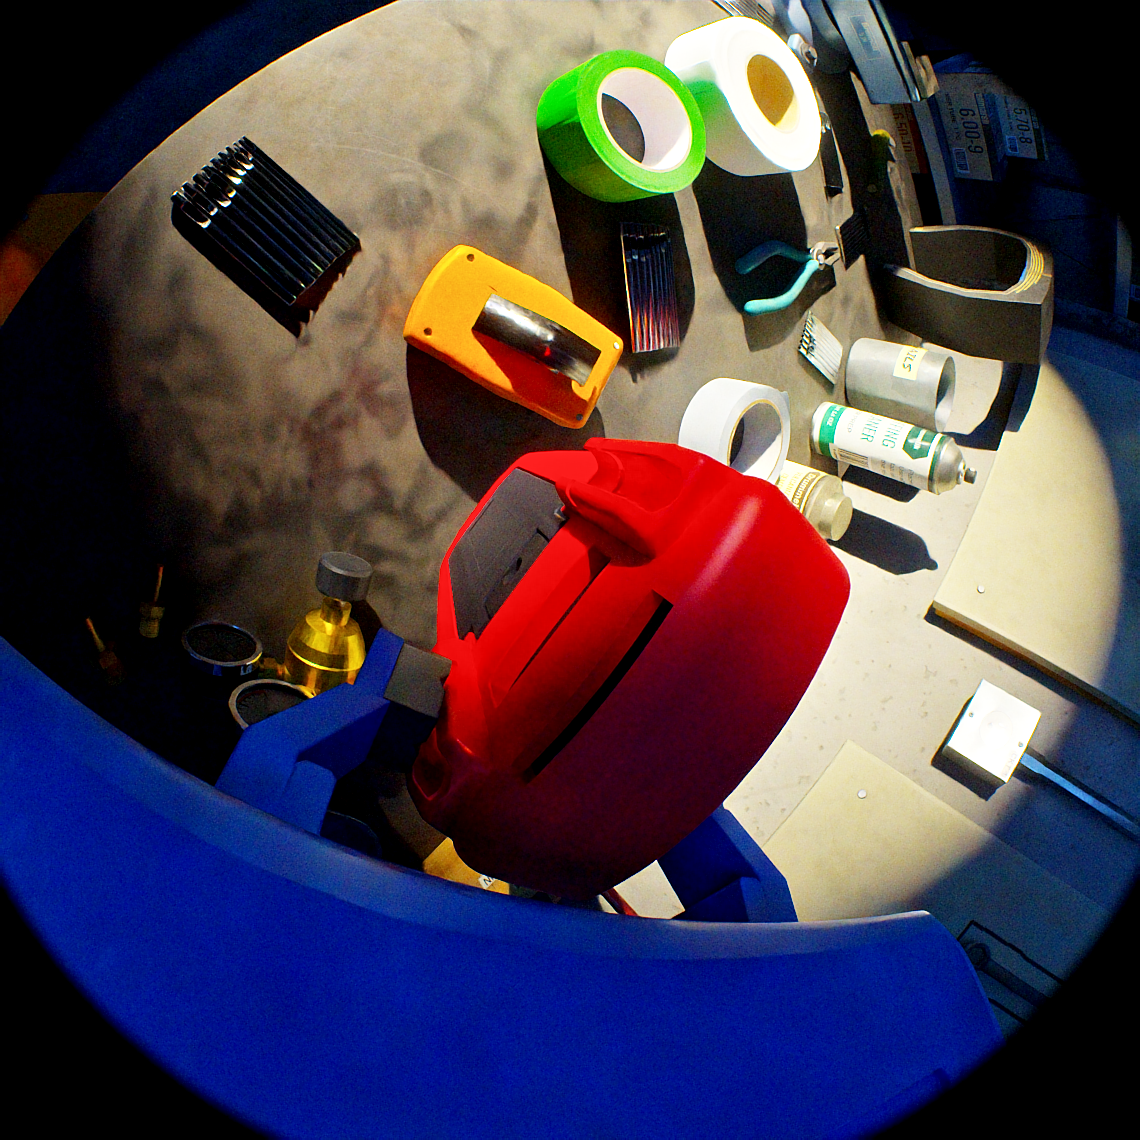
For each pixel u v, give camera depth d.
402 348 0.262
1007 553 0.433
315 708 0.062
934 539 0.539
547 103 0.220
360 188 0.205
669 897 0.477
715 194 0.333
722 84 0.230
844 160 0.403
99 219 0.126
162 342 0.180
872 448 0.474
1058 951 0.184
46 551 0.171
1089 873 0.223
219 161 0.150
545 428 0.340
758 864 0.078
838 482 0.461
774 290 0.416
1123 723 0.275
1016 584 0.410
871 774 0.411
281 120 0.159
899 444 0.447
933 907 0.296
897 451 0.449
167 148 0.130
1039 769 0.310
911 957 0.058
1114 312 0.404
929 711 0.440
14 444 0.140
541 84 0.222
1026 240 0.398
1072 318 0.524
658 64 0.209
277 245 0.192
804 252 0.407
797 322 0.454
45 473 0.159
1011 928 0.233
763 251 0.370
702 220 0.338
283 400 0.235
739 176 0.337
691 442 0.403
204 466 0.221
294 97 0.155
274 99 0.149
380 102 0.182
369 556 0.302
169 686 0.245
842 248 0.450
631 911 0.359
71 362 0.150
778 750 0.517
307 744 0.056
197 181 0.148
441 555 0.332
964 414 0.596
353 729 0.066
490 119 0.221
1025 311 0.356
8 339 0.117
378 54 0.163
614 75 0.202
